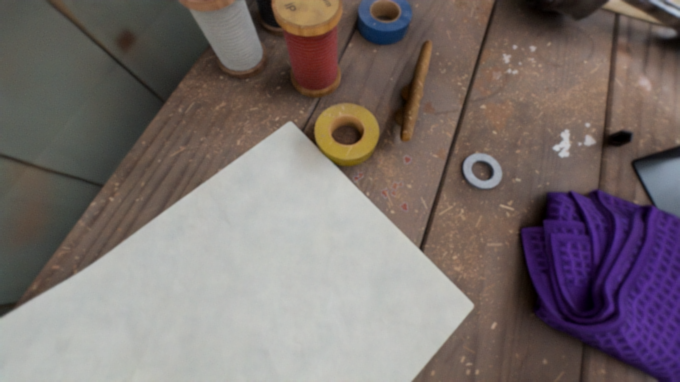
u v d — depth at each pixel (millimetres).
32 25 180
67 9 194
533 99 274
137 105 275
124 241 219
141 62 261
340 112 241
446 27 302
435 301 210
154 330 199
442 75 280
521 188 243
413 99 230
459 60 287
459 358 198
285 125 256
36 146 207
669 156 249
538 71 286
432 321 205
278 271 214
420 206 235
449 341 202
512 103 272
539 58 291
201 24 218
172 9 271
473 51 292
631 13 314
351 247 221
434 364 197
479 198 239
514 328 206
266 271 214
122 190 233
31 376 174
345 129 257
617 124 266
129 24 237
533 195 241
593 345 190
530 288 215
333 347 198
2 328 181
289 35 203
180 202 230
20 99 188
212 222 225
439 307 209
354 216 230
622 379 196
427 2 314
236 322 202
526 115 268
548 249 206
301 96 268
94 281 207
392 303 208
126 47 242
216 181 237
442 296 211
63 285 201
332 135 255
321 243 222
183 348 195
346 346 198
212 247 219
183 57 306
